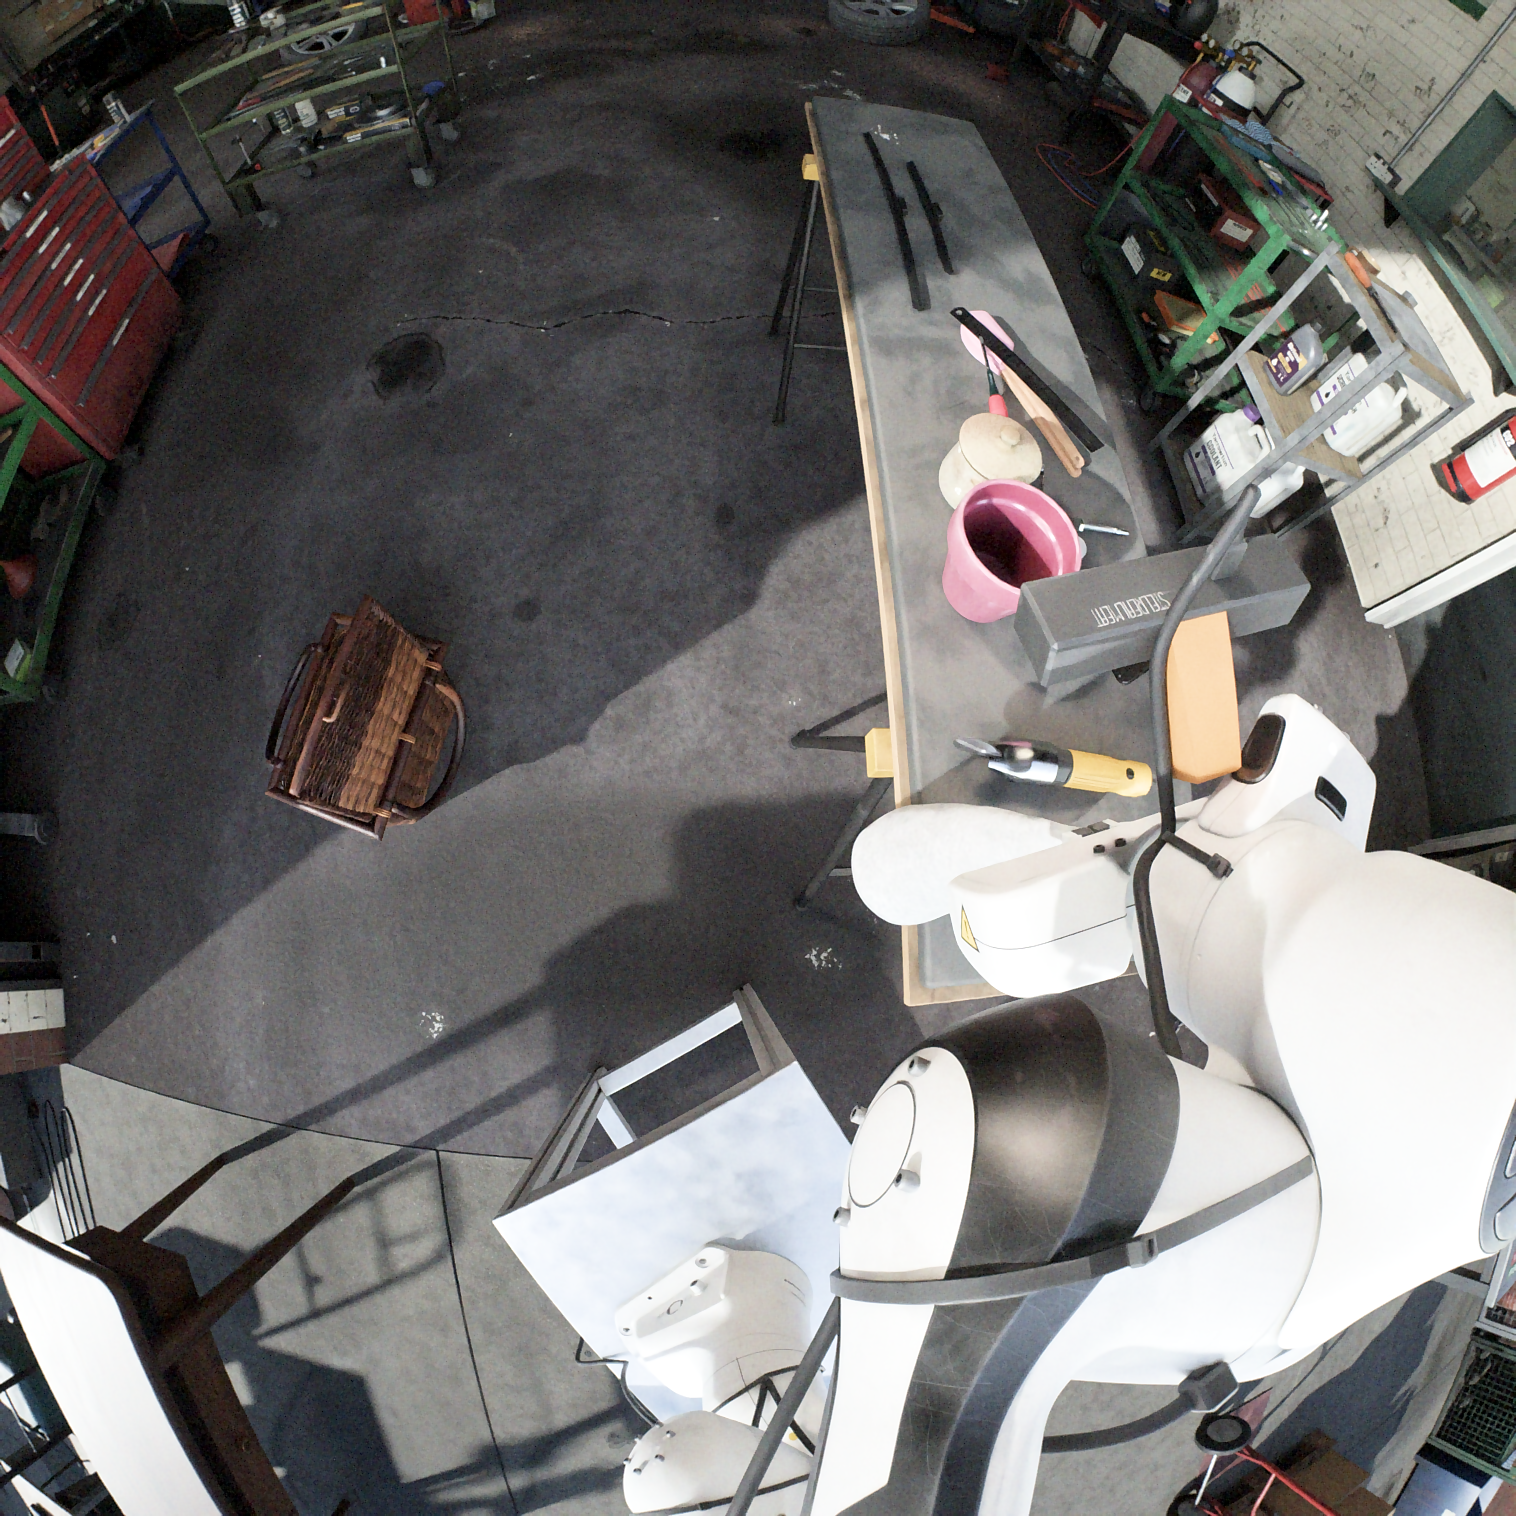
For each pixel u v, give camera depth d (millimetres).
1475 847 1406
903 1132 135
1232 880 179
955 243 893
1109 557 781
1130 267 1771
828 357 1702
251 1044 1206
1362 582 1755
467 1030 1280
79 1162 1022
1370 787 197
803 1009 1356
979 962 293
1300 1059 124
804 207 1136
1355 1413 1119
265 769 1339
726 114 1998
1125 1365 99
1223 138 1165
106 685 1322
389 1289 1117
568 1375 1117
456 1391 1068
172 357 1556
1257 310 1397
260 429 1516
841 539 1578
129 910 1220
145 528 1422
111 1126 1081
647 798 1414
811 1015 1355
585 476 1555
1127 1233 98
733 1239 609
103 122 2142
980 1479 73
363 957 1284
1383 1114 91
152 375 1376
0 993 888
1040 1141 110
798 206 1861
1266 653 1660
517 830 1375
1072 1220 97
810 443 1630
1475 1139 65
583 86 2015
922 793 694
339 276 1662
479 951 1317
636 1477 256
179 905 1245
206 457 1485
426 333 1621
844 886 1415
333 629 1195
